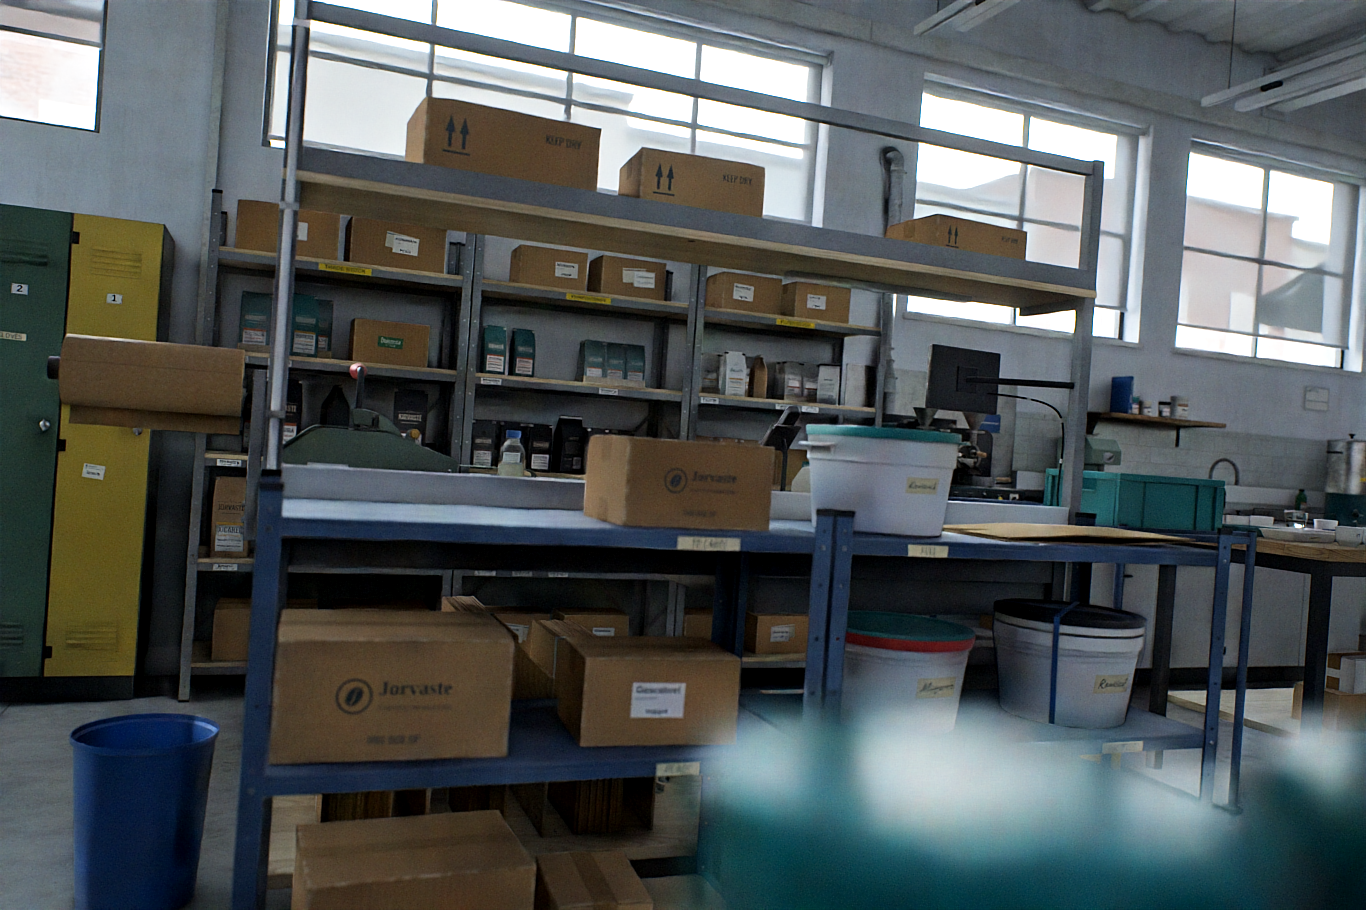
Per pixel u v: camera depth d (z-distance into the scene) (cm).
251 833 161.5
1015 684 237.2
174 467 441.5
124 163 431.4
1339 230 697.7
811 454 220.4
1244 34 634.8
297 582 460.6
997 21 584.8
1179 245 637.8
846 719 22.8
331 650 170.6
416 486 215.2
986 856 15.3
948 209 586.0
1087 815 17.5
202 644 437.7
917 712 23.9
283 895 245.2
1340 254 698.7
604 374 488.2
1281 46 648.3
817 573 195.9
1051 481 318.1
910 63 565.3
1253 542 301.9
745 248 241.8
